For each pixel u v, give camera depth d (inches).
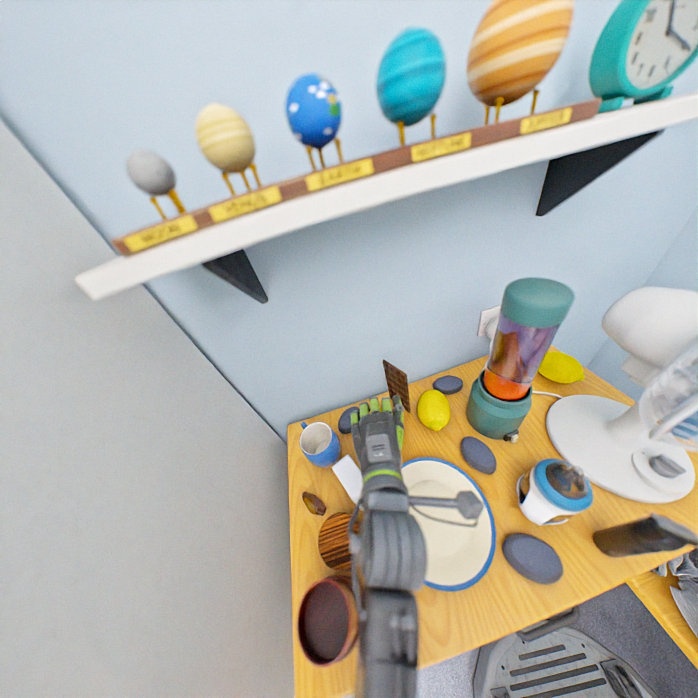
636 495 12.87
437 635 11.15
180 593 8.85
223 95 9.48
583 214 17.65
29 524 5.66
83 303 9.06
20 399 6.32
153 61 8.40
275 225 7.48
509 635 23.83
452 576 12.39
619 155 10.98
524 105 12.20
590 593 10.90
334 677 10.81
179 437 11.83
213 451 14.06
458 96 11.36
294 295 16.29
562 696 20.09
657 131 9.48
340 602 10.64
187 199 11.46
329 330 18.89
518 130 8.13
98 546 6.91
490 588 11.99
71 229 9.42
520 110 12.31
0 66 7.51
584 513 13.31
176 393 12.69
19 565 5.24
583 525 12.92
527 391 15.82
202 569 10.25
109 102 8.75
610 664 20.60
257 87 9.58
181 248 7.19
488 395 15.92
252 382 20.40
